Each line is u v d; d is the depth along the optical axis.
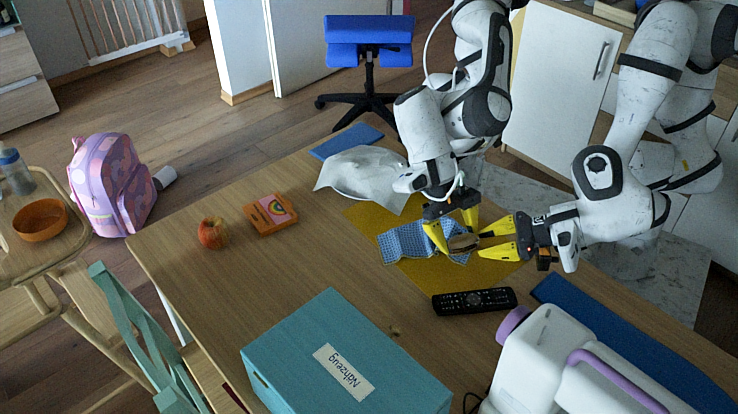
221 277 1.212
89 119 3.058
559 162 2.519
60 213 1.358
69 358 1.888
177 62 3.567
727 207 1.981
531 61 2.372
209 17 2.856
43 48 3.187
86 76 3.442
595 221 0.923
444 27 3.949
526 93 2.478
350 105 3.142
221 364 1.046
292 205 1.363
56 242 1.296
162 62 3.570
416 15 4.114
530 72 2.405
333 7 3.146
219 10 2.781
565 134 2.416
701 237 2.124
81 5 3.079
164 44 3.628
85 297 1.664
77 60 3.367
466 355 1.060
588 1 2.144
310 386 0.855
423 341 1.085
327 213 1.368
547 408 0.779
